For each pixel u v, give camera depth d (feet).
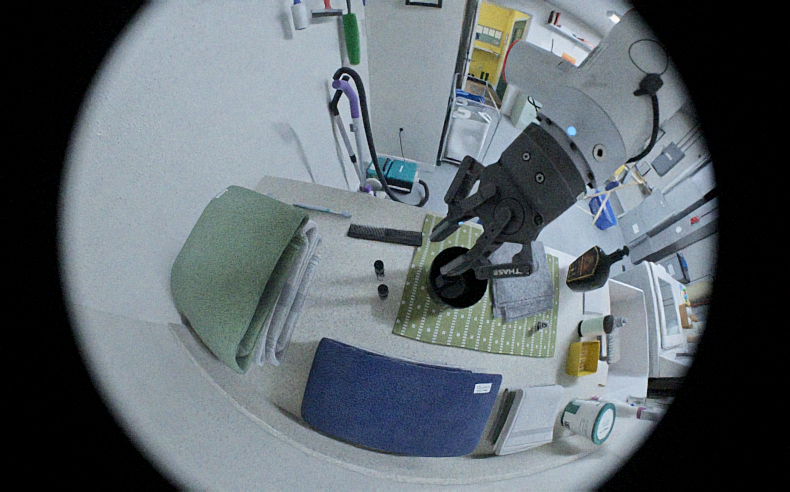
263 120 1.595
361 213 1.598
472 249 0.557
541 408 0.595
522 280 1.235
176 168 0.785
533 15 2.906
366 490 0.314
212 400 0.483
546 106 0.268
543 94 0.433
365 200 1.662
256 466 0.243
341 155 3.876
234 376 0.837
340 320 1.190
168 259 0.832
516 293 1.189
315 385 0.736
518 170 0.351
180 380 0.413
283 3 0.795
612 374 0.959
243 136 1.419
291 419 0.723
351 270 1.365
